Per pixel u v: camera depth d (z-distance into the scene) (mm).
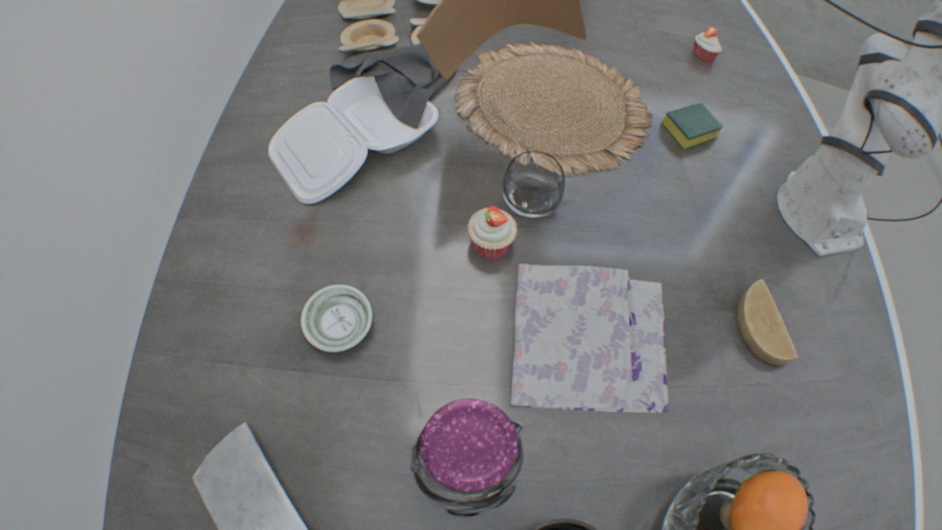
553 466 569
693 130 797
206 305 679
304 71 927
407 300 680
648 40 981
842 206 633
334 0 1069
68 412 478
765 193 770
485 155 802
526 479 563
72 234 495
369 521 540
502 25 730
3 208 365
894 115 413
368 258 712
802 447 554
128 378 621
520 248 717
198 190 785
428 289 687
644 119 844
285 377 628
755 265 698
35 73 377
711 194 766
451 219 742
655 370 622
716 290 679
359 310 662
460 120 843
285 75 924
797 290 675
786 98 910
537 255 711
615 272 683
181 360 637
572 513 540
